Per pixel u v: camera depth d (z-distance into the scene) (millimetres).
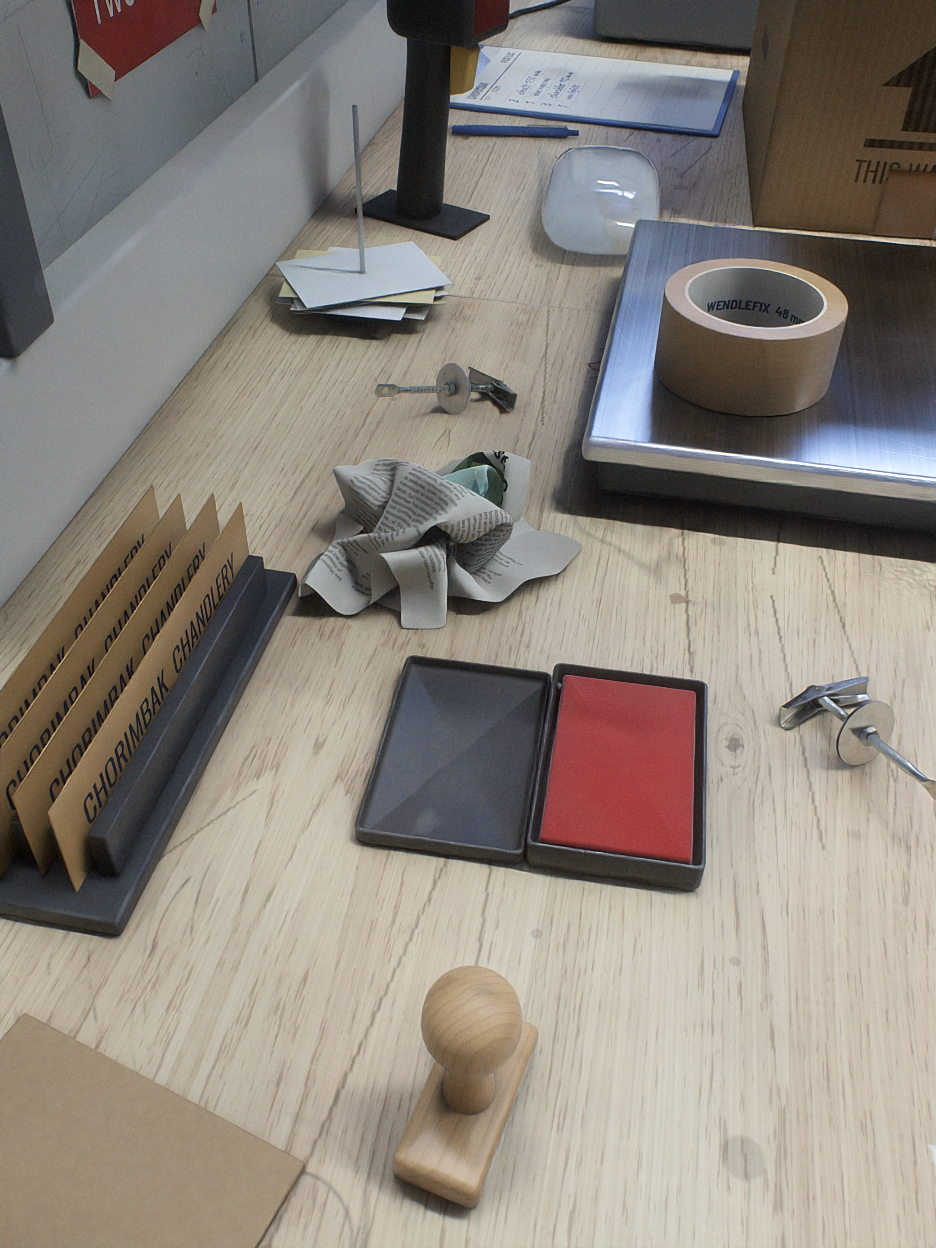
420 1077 402
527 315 845
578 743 504
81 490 643
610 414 645
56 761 445
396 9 848
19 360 564
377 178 1042
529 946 442
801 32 876
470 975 349
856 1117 395
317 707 536
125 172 756
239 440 708
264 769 507
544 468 693
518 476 632
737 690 551
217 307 796
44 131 657
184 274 736
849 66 887
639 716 517
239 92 921
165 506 654
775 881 468
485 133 1130
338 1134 386
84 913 437
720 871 471
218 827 482
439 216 970
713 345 627
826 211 960
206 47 850
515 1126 389
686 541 640
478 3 826
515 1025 343
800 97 906
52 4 648
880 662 569
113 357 658
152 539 540
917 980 435
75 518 643
